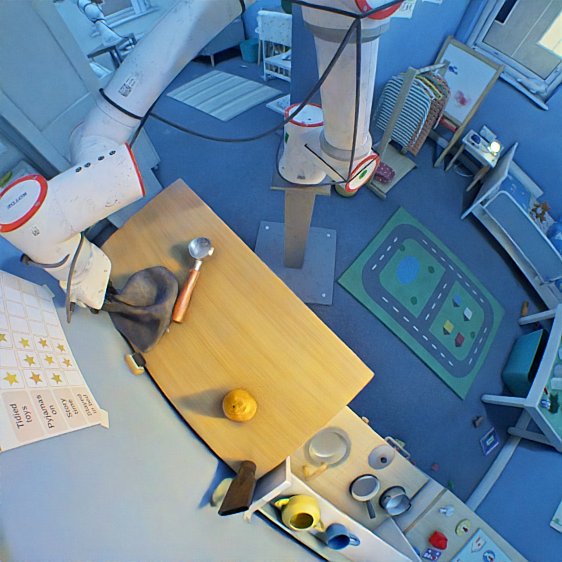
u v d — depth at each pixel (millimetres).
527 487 651
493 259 1449
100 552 103
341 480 612
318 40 212
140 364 460
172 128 1874
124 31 1592
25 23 327
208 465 393
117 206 234
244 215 1524
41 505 97
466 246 1477
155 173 1674
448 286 1371
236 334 526
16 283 243
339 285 1378
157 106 2055
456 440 1046
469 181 1706
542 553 385
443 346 1247
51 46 434
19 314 220
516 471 776
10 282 230
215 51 2147
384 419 1128
